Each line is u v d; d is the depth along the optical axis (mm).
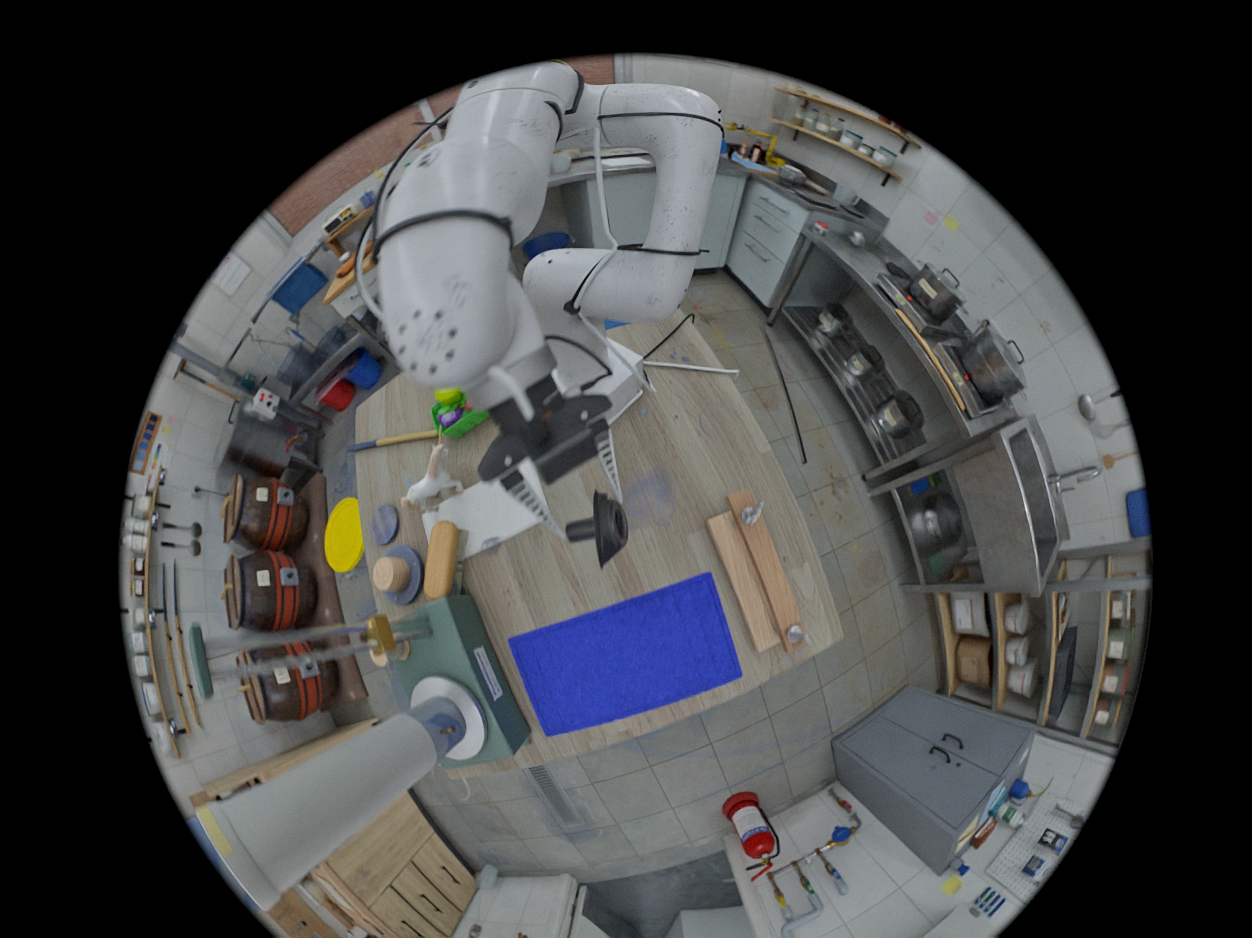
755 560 381
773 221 713
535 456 168
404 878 665
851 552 1249
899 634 1224
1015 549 489
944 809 429
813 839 889
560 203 861
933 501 991
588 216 769
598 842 1175
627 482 456
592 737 435
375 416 471
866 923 316
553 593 448
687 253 160
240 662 551
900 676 1211
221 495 601
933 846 384
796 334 1321
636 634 442
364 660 1231
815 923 444
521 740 391
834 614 443
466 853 1160
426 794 1187
